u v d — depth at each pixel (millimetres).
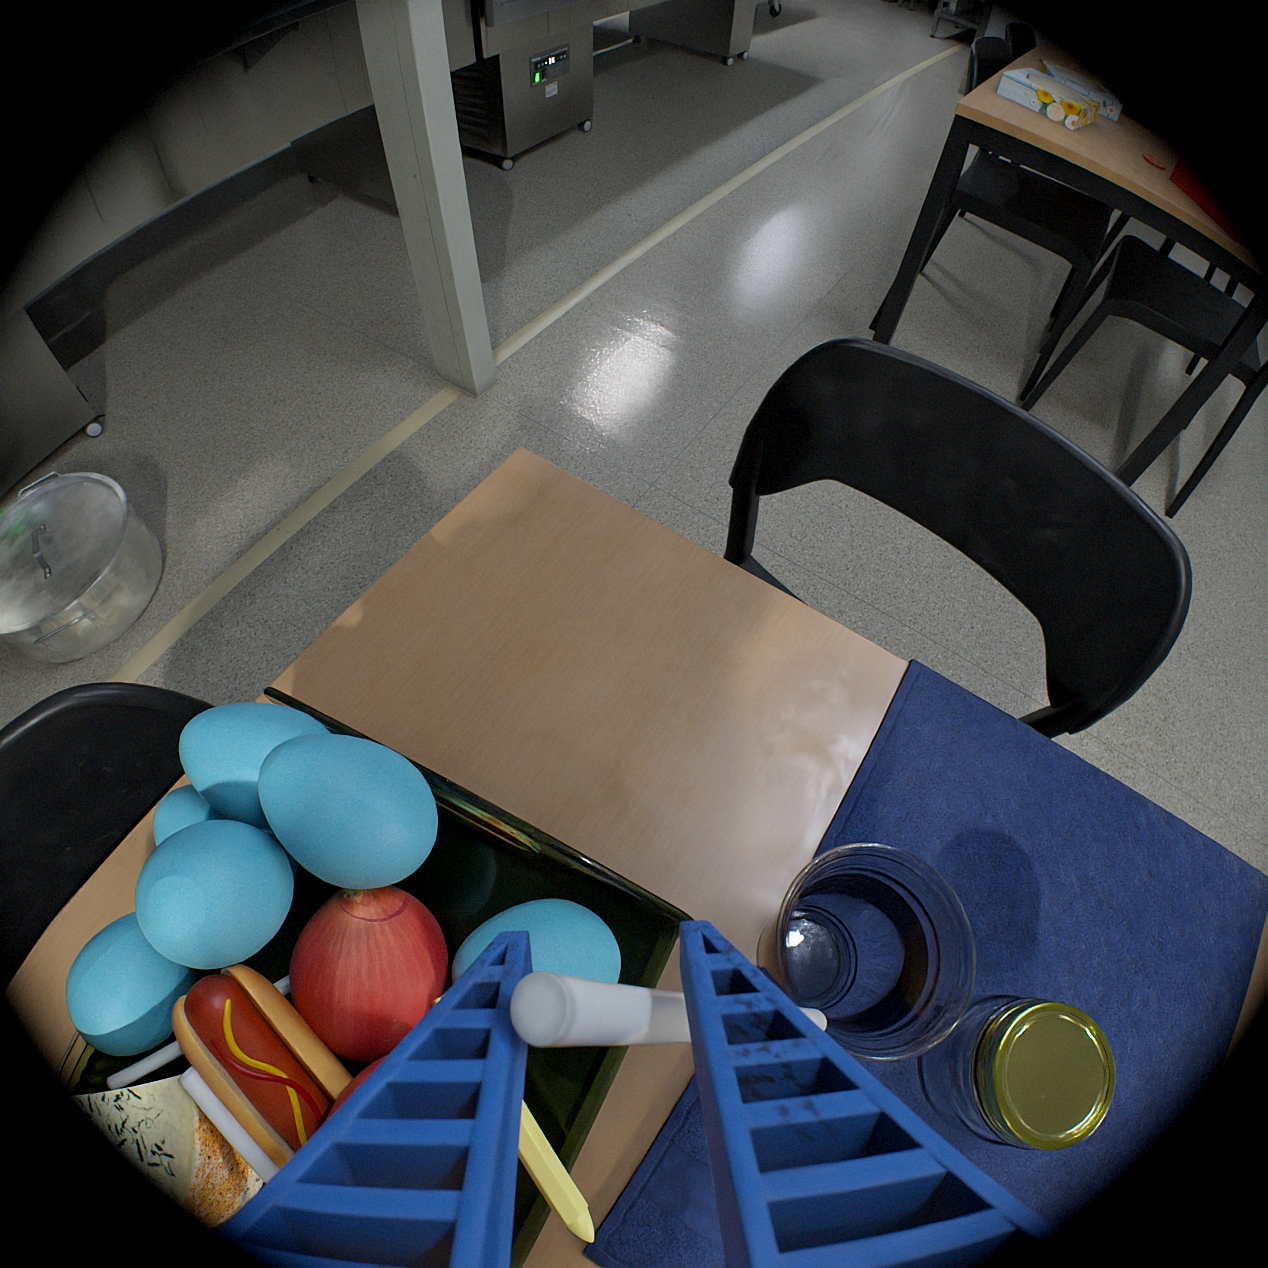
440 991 267
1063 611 613
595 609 506
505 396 1679
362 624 491
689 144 2515
